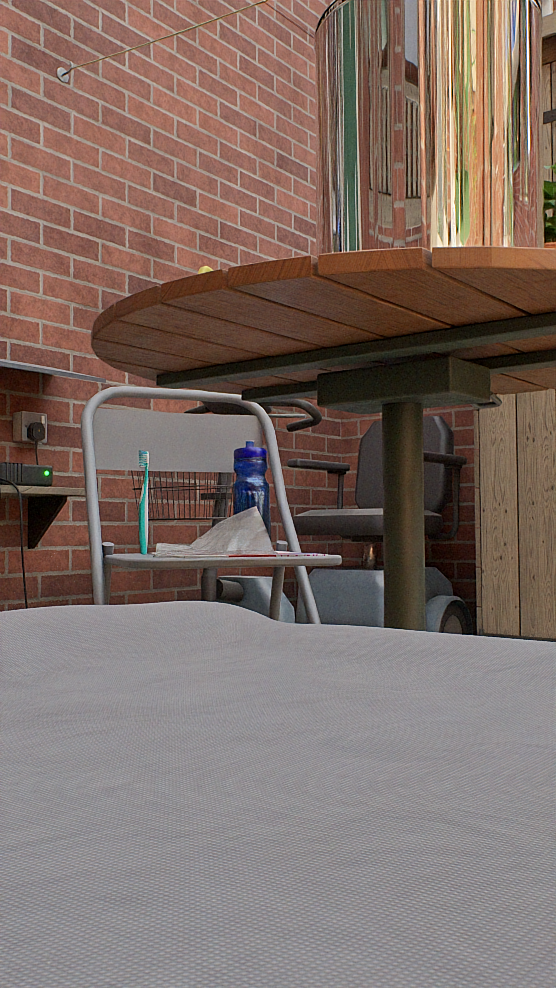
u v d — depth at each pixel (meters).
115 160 2.931
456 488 3.251
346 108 0.858
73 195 2.790
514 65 0.839
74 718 0.291
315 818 0.188
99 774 0.224
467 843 0.170
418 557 1.035
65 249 2.758
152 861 0.165
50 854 0.169
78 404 2.777
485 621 2.749
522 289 0.769
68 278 2.763
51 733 0.270
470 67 0.820
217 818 0.189
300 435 3.672
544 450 2.651
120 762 0.236
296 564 1.461
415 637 0.415
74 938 0.133
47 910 0.144
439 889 0.148
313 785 0.213
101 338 0.954
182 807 0.197
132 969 0.123
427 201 0.814
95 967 0.124
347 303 0.812
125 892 0.150
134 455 1.798
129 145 2.982
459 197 0.813
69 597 2.726
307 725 0.279
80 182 2.814
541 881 0.151
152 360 1.077
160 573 3.027
